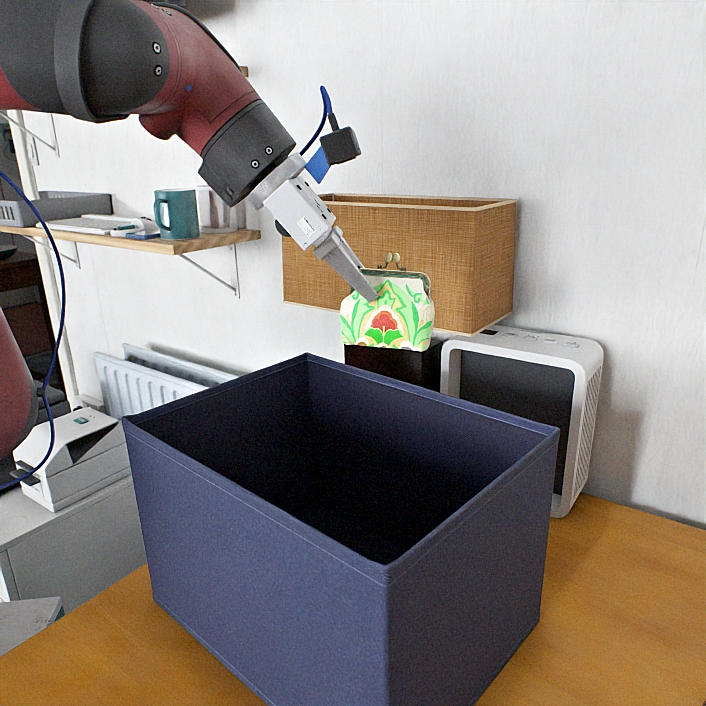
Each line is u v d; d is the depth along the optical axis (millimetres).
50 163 1751
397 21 976
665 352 876
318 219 554
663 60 773
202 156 566
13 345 744
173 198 1151
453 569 508
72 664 678
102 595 782
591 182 869
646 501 960
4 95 432
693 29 745
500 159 940
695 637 692
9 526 1107
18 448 1175
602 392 951
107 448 1213
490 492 529
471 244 832
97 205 1583
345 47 1048
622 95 813
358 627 468
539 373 910
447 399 720
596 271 902
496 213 871
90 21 409
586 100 841
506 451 683
